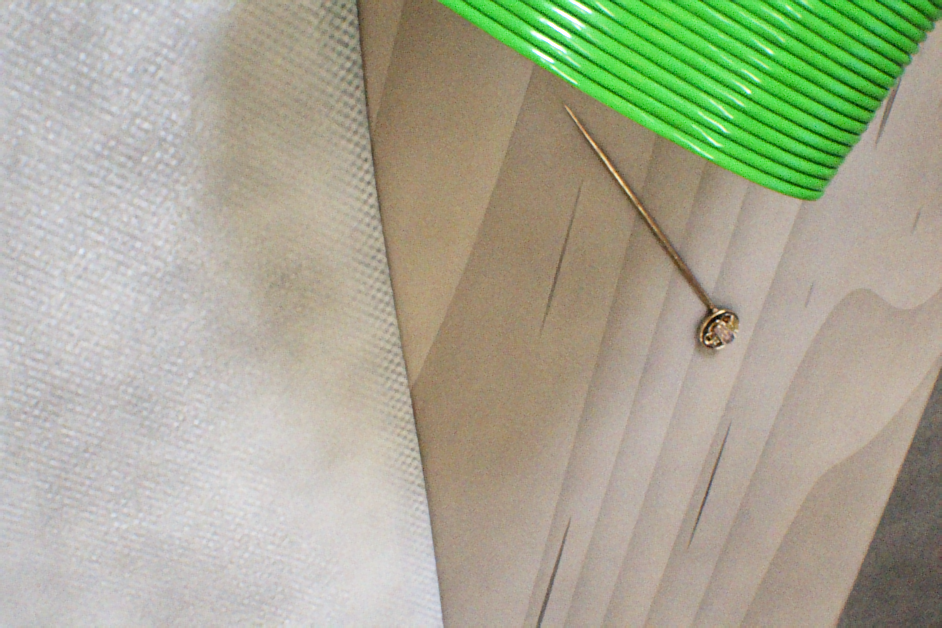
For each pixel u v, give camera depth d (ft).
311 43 0.791
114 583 0.910
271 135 0.807
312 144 0.820
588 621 1.098
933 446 5.904
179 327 0.842
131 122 0.772
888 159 0.995
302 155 0.820
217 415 0.880
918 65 0.966
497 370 0.952
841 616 6.202
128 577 0.912
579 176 0.905
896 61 0.634
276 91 0.796
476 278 0.911
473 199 0.883
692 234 0.960
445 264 0.898
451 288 0.908
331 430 0.917
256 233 0.832
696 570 1.117
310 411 0.904
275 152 0.813
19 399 0.825
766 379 1.049
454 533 1.004
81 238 0.793
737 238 0.976
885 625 6.359
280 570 0.955
